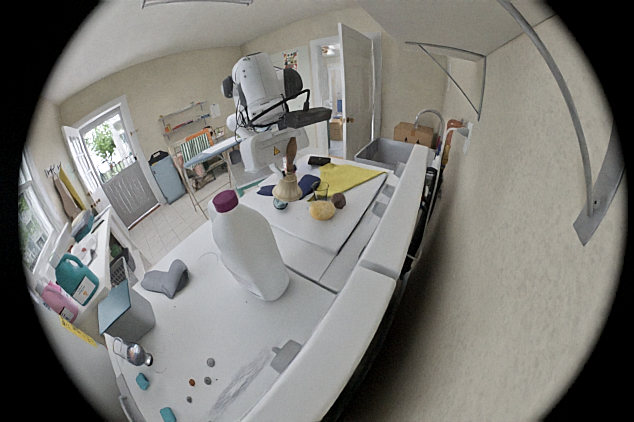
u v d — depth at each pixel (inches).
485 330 4.94
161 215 89.57
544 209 3.52
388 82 78.52
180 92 84.24
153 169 80.00
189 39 55.90
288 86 15.92
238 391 8.38
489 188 10.09
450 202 23.86
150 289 14.72
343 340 7.34
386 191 22.04
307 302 15.29
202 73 91.05
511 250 5.52
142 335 9.80
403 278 52.43
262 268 12.31
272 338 12.53
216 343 11.58
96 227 26.53
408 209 14.70
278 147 15.54
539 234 3.62
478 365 3.84
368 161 44.03
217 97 111.54
